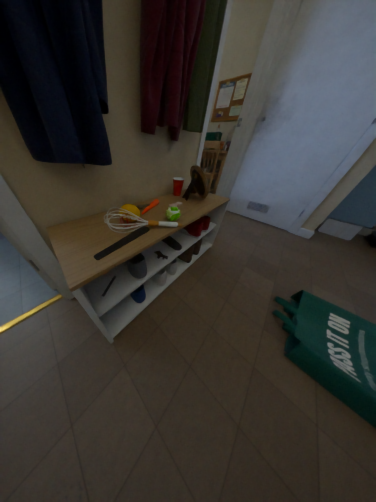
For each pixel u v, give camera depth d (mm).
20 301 656
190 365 495
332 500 305
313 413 413
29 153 358
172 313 649
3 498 287
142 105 460
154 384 449
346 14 780
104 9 336
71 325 582
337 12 796
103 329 439
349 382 409
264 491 311
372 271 966
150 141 610
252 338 578
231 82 1711
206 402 423
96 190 535
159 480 316
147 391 435
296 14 894
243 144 1382
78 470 320
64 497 293
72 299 680
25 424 369
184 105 610
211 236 1049
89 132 361
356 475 331
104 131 367
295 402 431
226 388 450
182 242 761
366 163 929
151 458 339
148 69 399
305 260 1031
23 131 308
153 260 628
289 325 589
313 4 838
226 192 1703
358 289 824
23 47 227
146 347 533
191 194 878
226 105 1842
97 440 356
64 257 340
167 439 364
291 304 719
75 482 308
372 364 471
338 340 545
